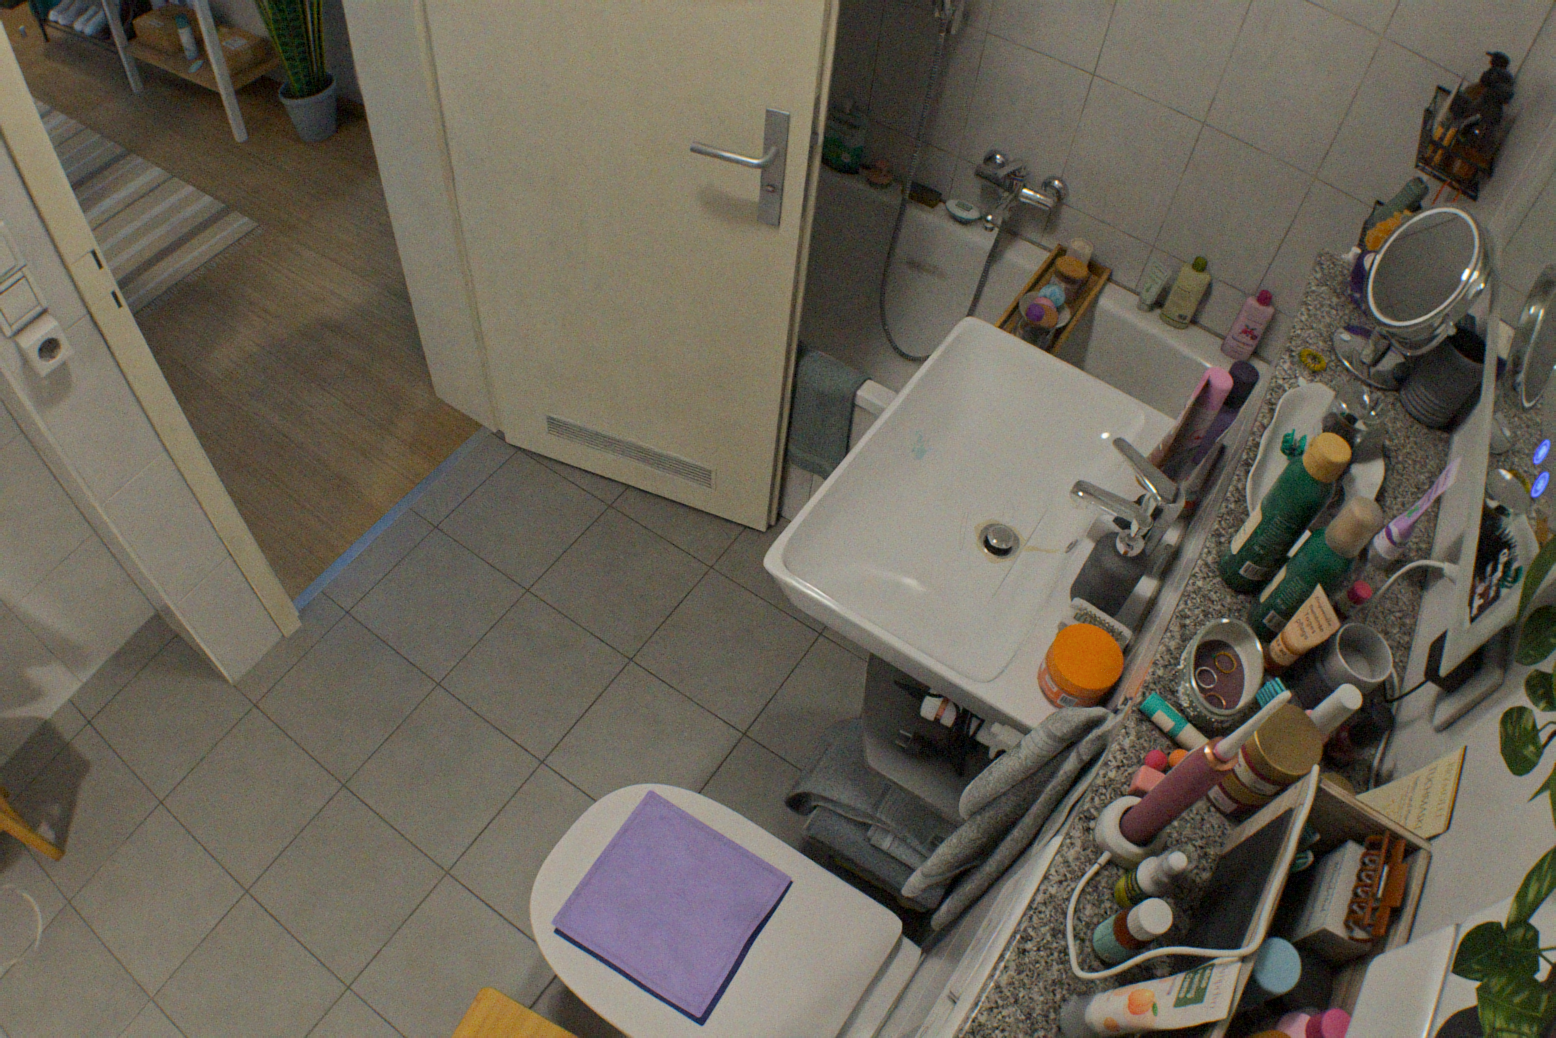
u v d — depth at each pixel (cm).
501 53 153.1
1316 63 156.9
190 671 203.9
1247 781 67.2
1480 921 33.1
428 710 203.9
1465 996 31.1
